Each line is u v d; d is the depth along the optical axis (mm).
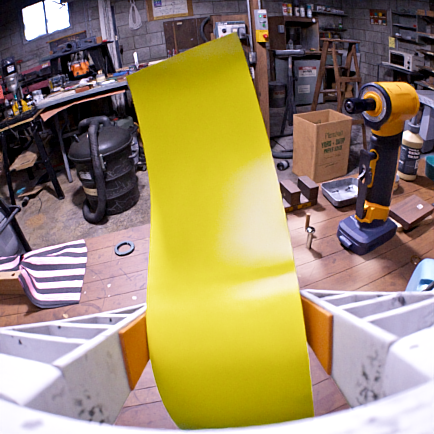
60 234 2101
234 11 3838
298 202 577
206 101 100
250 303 76
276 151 2927
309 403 66
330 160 2273
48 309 421
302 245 501
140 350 73
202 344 75
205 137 101
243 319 74
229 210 92
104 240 562
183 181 101
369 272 427
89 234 2070
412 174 625
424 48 2868
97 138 1848
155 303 84
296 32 4065
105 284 465
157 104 103
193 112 101
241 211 90
